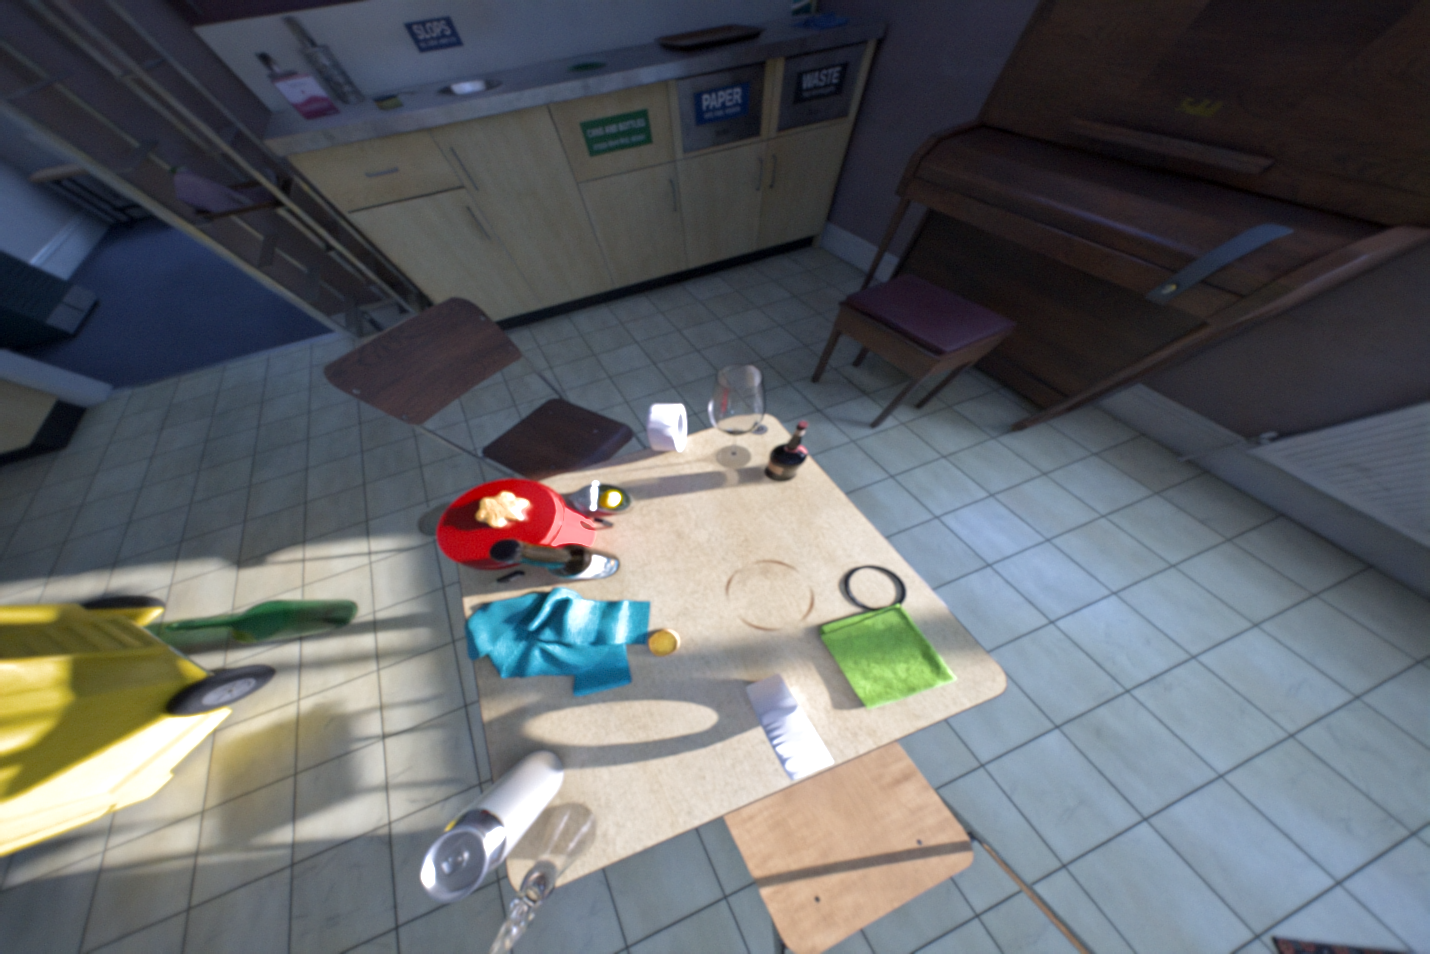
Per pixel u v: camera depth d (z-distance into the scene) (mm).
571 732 378
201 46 1089
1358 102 630
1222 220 738
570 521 423
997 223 1023
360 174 1183
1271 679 916
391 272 1831
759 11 1429
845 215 1945
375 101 1112
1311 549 1074
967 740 895
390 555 1288
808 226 2018
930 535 1182
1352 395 927
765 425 579
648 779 353
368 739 990
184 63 1104
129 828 924
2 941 830
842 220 1979
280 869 861
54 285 2296
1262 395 1054
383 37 1173
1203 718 885
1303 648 946
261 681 1057
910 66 1343
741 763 354
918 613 415
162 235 3084
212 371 1967
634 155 1410
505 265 1617
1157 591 1043
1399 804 784
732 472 537
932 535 1181
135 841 909
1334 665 922
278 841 889
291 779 954
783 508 499
